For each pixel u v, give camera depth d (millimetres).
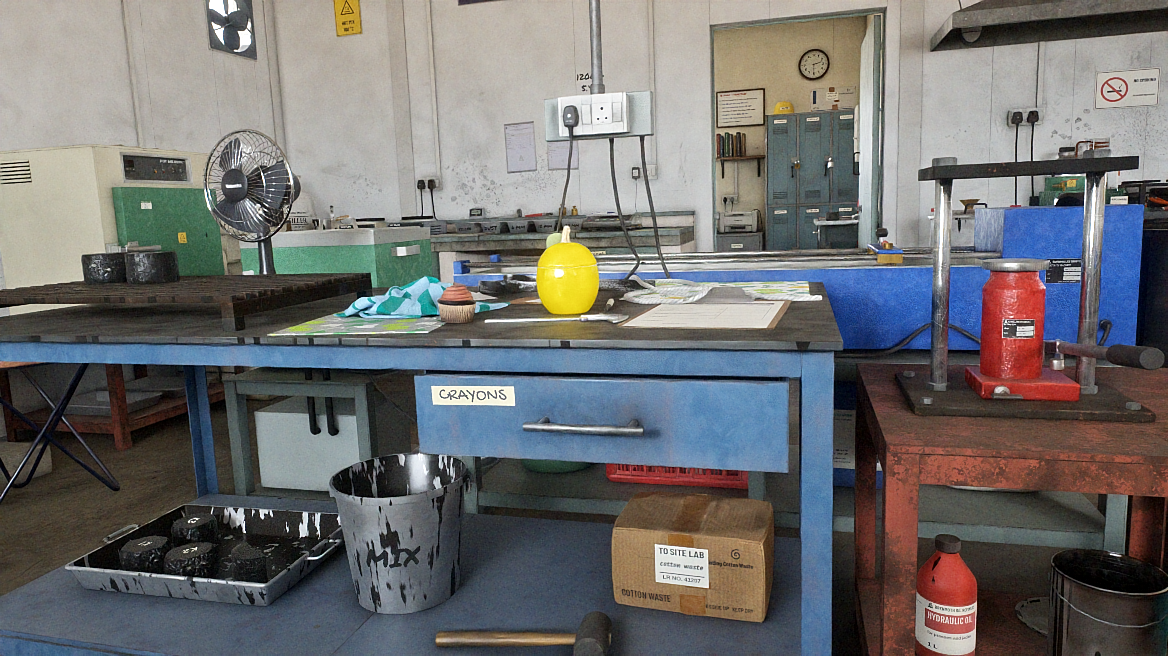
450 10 5105
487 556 1746
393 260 2347
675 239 4227
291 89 5515
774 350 1016
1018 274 1285
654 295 1549
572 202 5070
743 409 1023
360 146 5432
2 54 3607
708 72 4714
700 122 4771
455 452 1152
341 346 1197
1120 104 4153
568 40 4920
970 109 4355
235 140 1837
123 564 1689
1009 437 1139
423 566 1497
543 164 5086
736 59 7794
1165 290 1768
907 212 4516
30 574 2234
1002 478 1093
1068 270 1713
